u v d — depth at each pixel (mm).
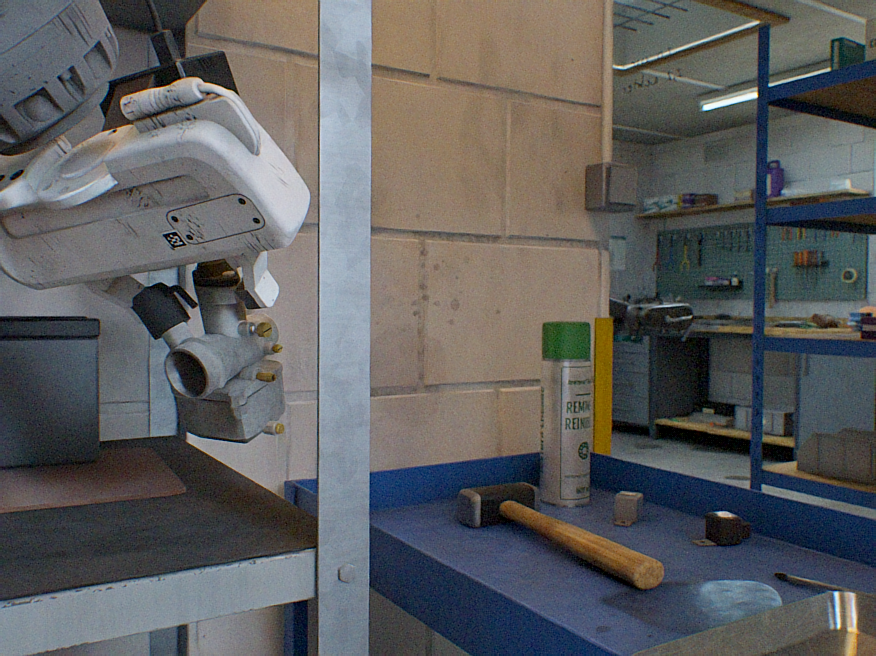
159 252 425
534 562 798
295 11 969
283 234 395
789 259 5942
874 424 4756
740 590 720
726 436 6682
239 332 473
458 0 1093
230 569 458
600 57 1233
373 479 988
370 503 987
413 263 1066
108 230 421
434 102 1077
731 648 544
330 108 479
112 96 455
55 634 410
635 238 7041
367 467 499
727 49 4426
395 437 1059
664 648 514
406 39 1051
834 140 5657
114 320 868
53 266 455
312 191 987
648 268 7136
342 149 484
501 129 1137
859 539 797
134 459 733
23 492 604
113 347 869
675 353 6428
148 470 686
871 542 786
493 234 1135
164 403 892
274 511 569
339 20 481
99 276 453
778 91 2314
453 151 1095
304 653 952
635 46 4680
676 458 5528
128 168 383
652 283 7128
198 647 928
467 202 1109
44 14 334
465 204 1108
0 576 431
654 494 1028
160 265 434
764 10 3820
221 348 461
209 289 459
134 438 868
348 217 487
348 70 485
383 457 1050
